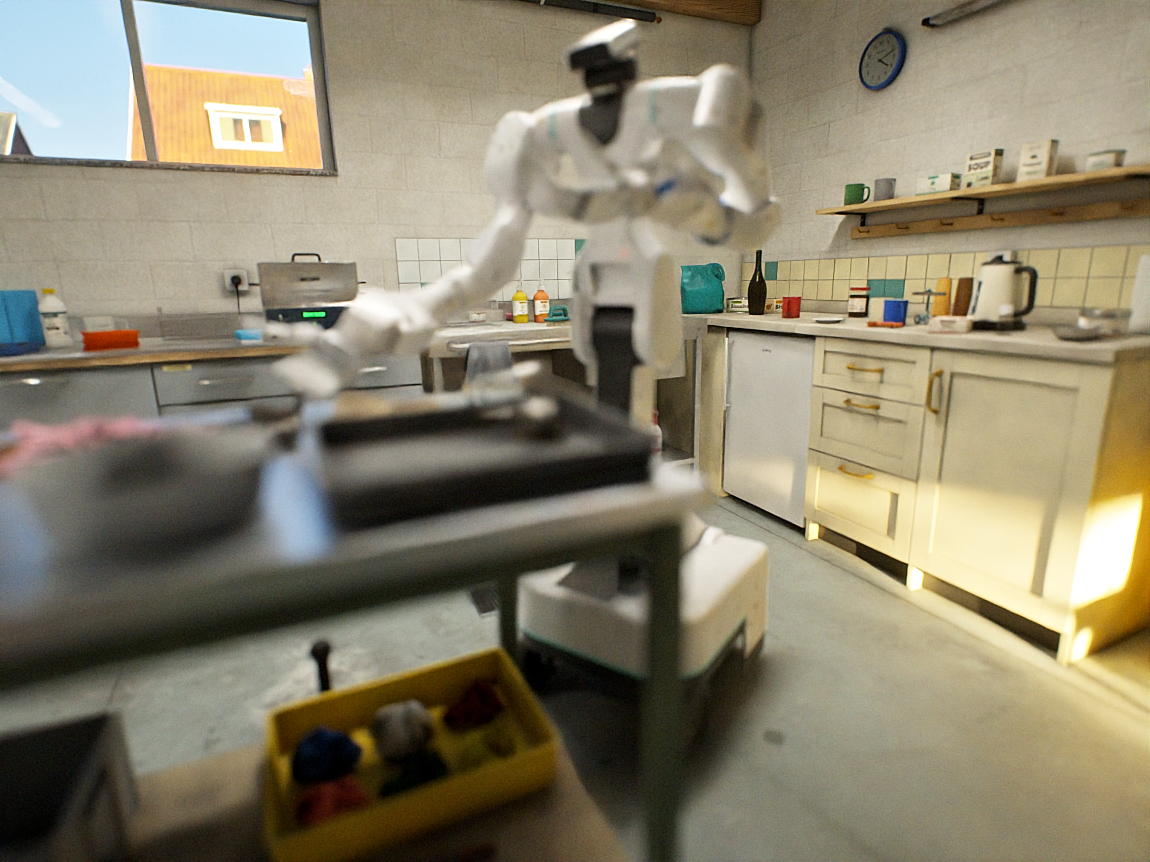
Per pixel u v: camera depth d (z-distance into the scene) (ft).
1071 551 5.604
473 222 9.817
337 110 8.732
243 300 8.735
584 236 10.629
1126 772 4.581
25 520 2.013
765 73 10.955
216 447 2.279
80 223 7.826
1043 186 6.798
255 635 1.778
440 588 1.984
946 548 6.743
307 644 6.438
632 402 4.680
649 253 4.381
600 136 4.190
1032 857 3.938
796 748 4.883
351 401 3.627
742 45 11.120
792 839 4.100
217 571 1.628
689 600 4.680
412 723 3.941
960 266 8.183
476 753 3.649
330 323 7.953
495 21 9.344
